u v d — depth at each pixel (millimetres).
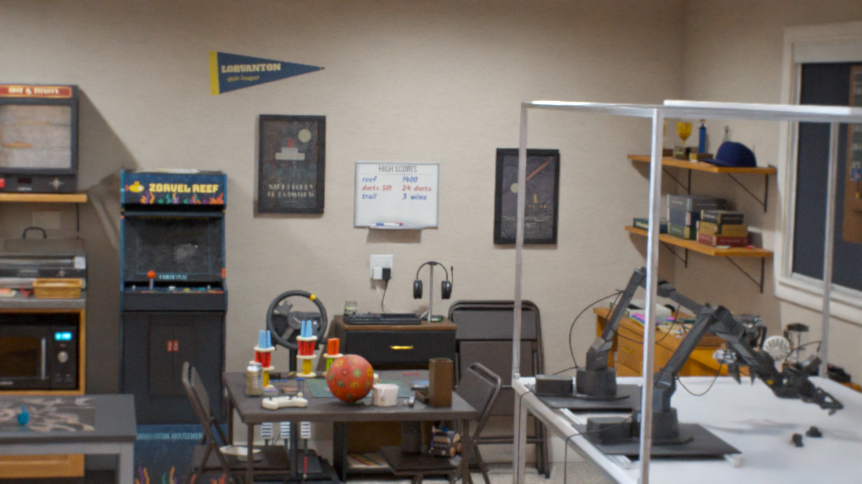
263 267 8119
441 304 8305
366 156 8162
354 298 8219
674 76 8419
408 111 8179
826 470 4378
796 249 7069
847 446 4688
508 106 8272
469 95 8229
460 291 8317
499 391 6300
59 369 7435
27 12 7793
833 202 5766
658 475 4269
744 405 5268
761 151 7385
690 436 4594
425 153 8216
